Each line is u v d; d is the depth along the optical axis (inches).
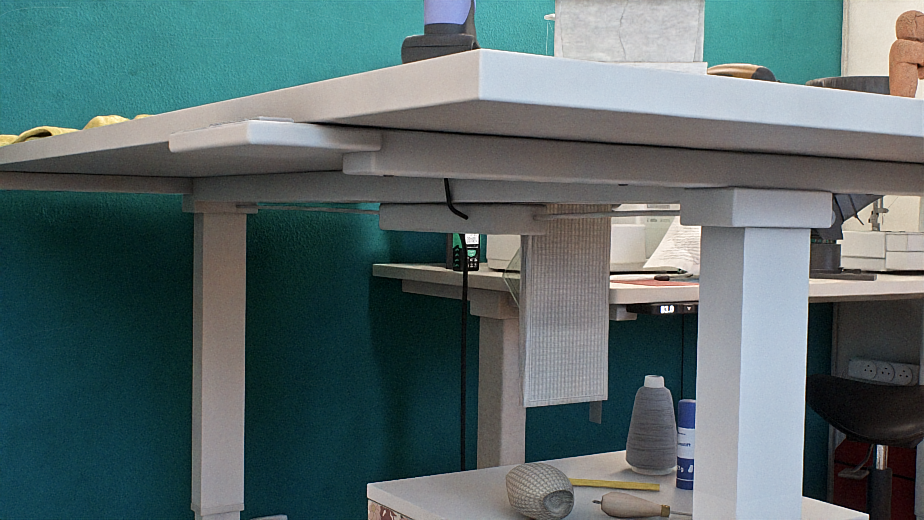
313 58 91.14
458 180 49.02
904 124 28.48
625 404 111.10
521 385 56.15
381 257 95.42
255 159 48.69
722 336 37.04
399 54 95.43
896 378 119.15
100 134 43.74
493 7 100.38
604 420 109.72
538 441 105.45
